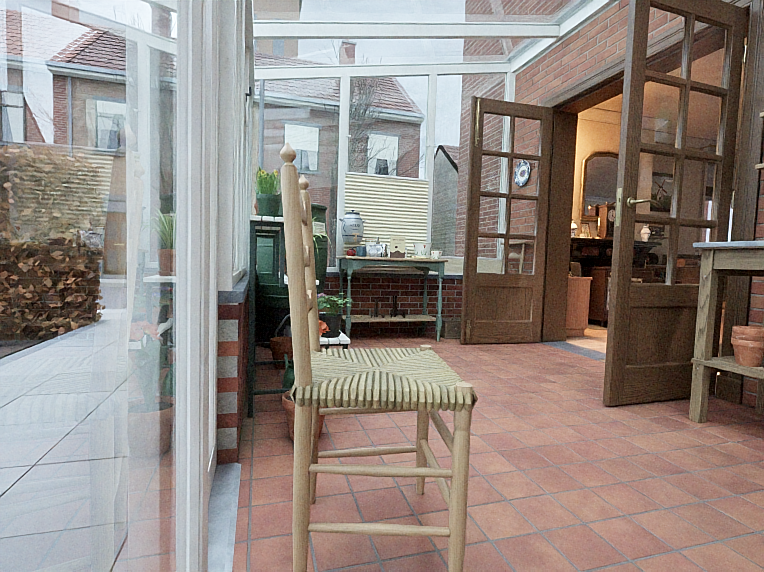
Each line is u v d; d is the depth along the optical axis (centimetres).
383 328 406.9
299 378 84.8
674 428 187.3
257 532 107.2
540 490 131.7
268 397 211.2
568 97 353.3
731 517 120.8
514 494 129.0
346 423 180.8
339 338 191.9
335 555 99.8
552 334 394.2
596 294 503.9
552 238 387.0
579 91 341.2
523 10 416.7
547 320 391.5
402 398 84.3
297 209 83.0
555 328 394.8
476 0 508.7
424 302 408.5
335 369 99.9
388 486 131.2
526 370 282.8
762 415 208.2
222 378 138.7
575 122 385.7
